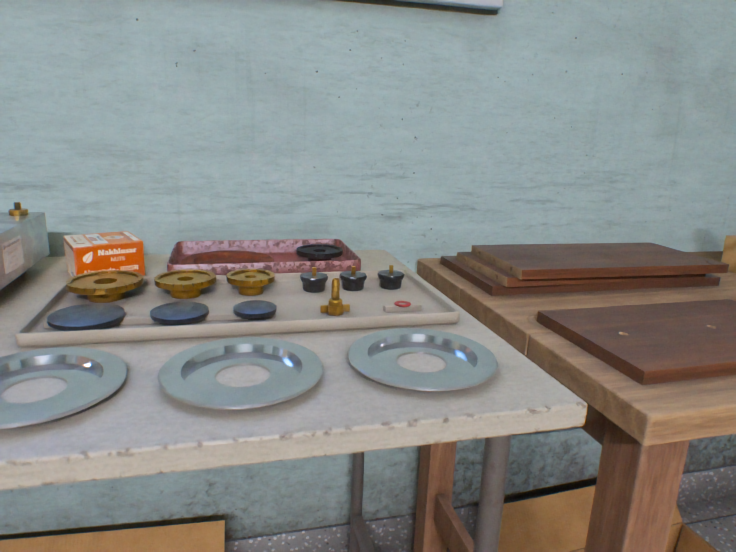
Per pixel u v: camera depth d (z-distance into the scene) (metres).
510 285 0.860
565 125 1.141
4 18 0.858
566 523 1.196
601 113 1.154
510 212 1.162
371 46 1.007
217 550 1.021
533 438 1.332
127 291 0.746
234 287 0.782
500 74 1.079
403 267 0.948
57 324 0.577
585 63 1.117
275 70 0.977
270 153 1.011
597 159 1.180
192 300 0.717
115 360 0.513
